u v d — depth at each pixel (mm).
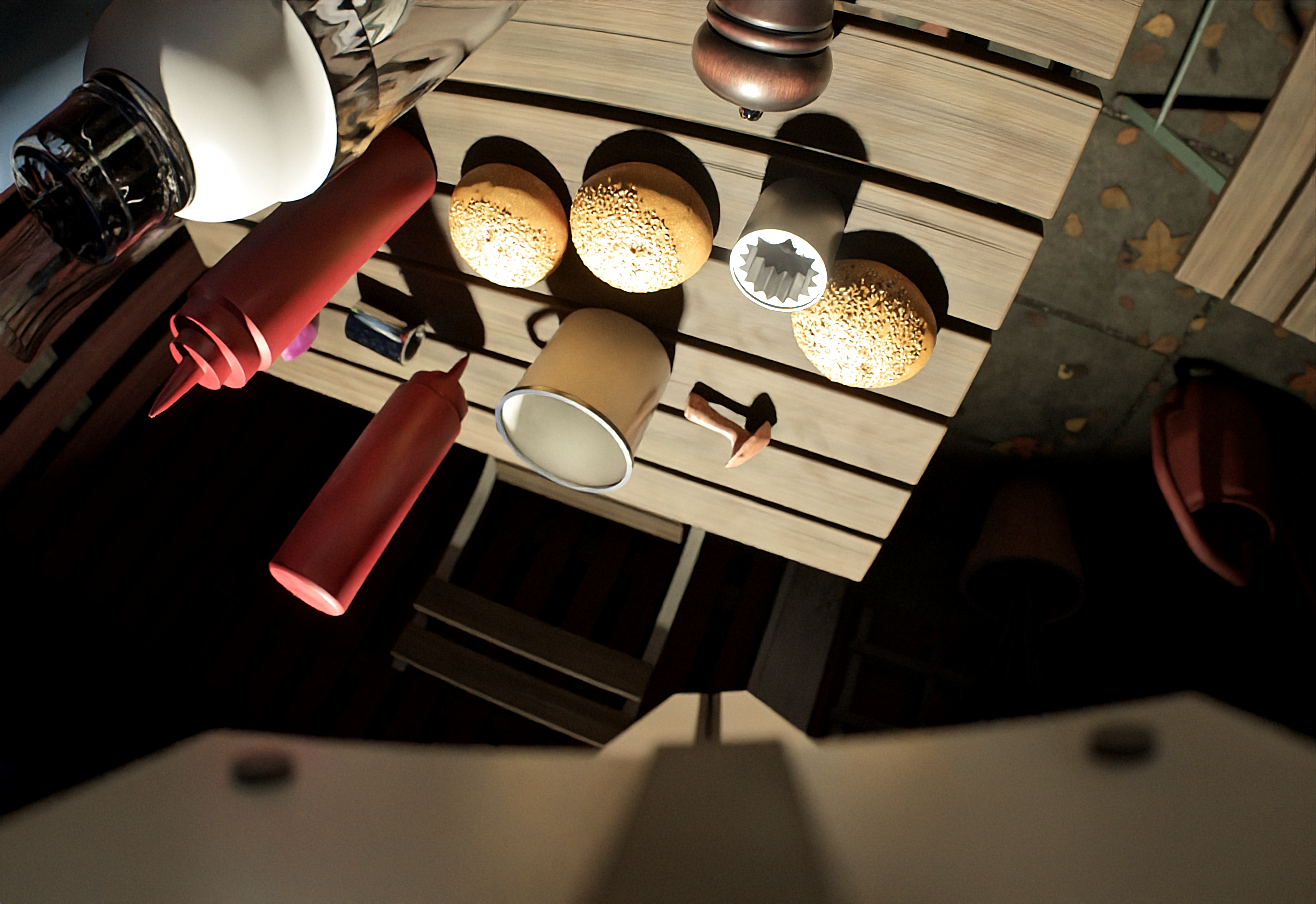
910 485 460
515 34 309
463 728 1378
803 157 314
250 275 301
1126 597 1556
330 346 591
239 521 1449
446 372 507
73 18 223
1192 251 499
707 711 145
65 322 903
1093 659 1400
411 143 374
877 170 311
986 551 1282
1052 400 1222
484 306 474
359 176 349
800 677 1422
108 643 1766
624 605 1554
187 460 1251
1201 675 1427
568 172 364
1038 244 294
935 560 1619
